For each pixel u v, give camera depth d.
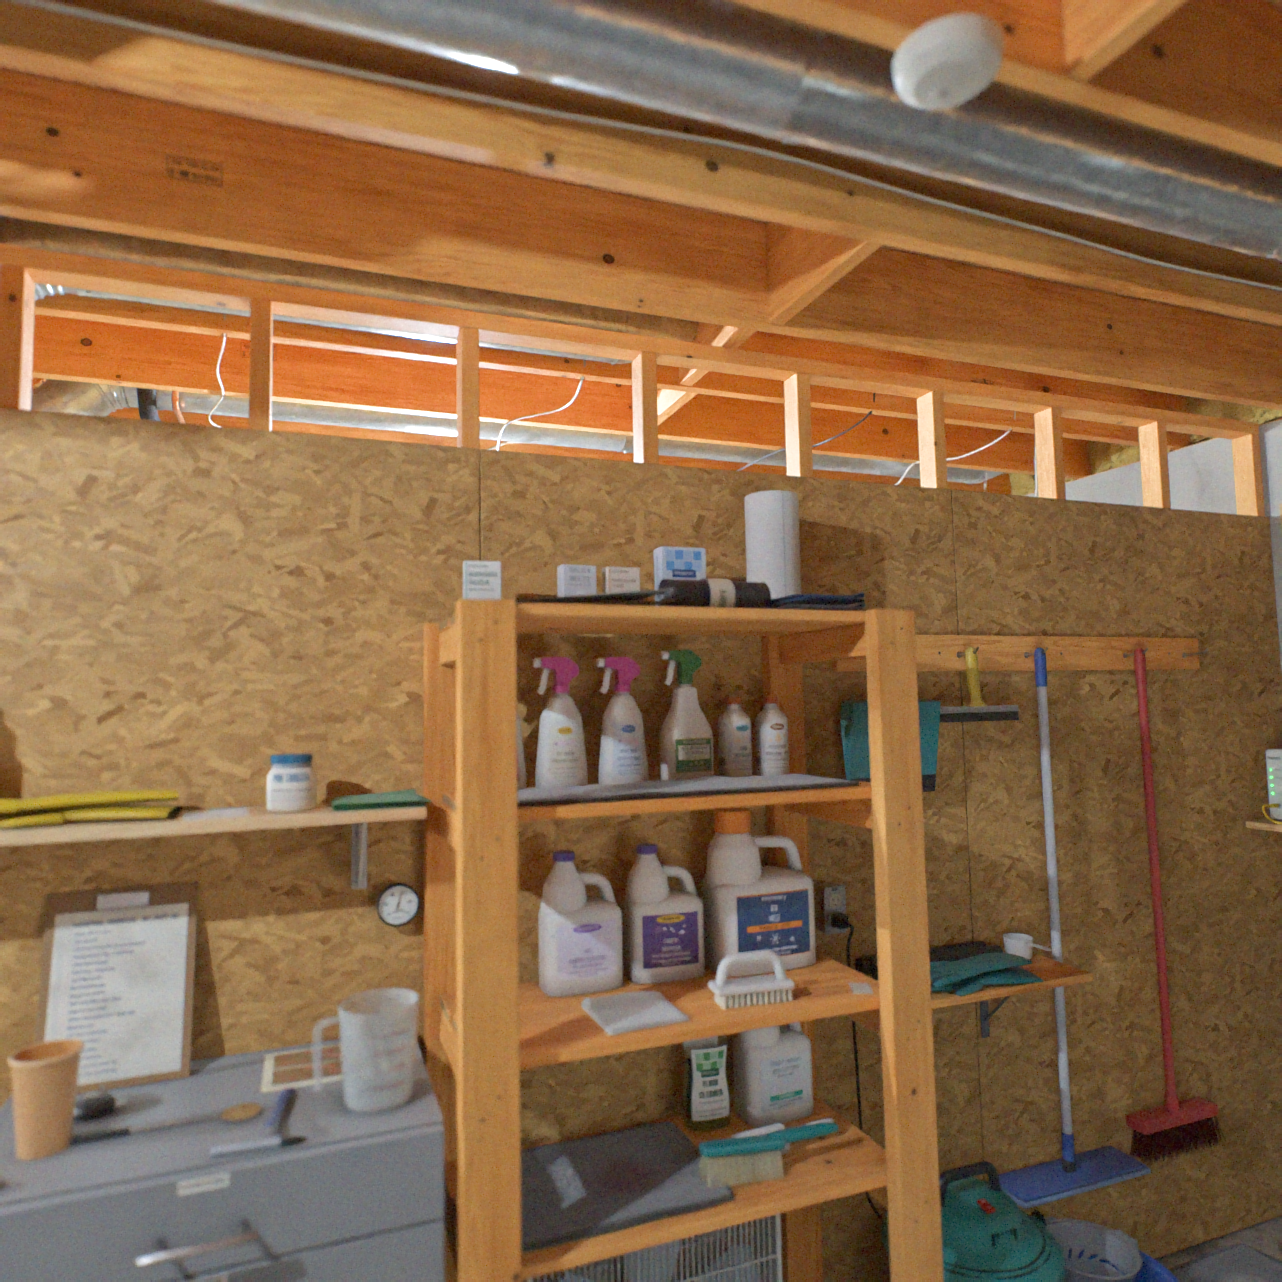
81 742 1.516
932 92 1.143
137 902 1.511
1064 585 2.357
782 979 1.589
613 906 1.680
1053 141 1.391
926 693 2.166
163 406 2.412
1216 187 1.525
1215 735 2.520
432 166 1.691
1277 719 2.620
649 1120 1.826
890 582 2.154
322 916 1.632
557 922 1.632
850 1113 1.998
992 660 2.225
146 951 1.499
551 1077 1.761
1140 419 2.538
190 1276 1.155
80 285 1.622
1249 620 2.610
